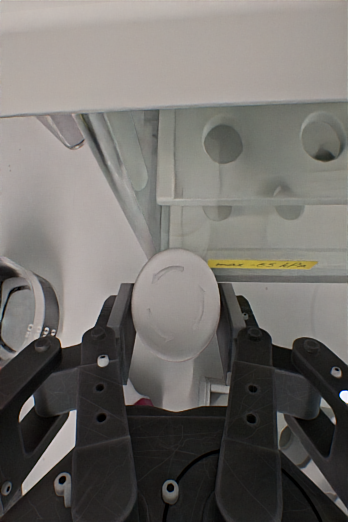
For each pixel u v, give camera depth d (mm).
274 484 55
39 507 61
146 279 134
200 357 211
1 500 83
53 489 64
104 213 240
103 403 75
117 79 50
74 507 52
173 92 52
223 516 51
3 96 54
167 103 55
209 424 78
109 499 53
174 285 132
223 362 129
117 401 76
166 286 133
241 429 68
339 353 202
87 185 247
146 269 135
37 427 101
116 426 69
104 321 127
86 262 234
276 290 215
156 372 212
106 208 241
